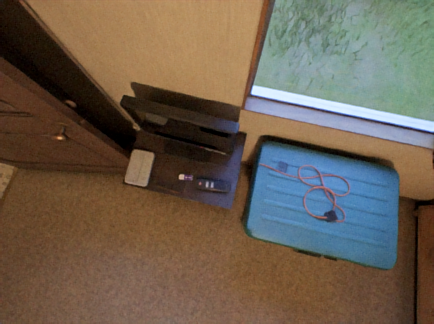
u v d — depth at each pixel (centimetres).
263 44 68.1
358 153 112.1
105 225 166.7
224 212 168.9
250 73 71.8
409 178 128.5
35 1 64.3
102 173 176.1
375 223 98.8
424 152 96.0
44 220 167.7
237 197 171.5
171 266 160.0
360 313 152.7
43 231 165.8
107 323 151.5
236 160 114.4
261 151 107.6
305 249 97.3
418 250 153.1
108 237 164.7
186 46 67.7
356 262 96.6
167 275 158.6
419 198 160.9
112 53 79.5
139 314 152.8
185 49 69.0
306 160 105.6
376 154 108.5
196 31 61.3
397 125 92.3
